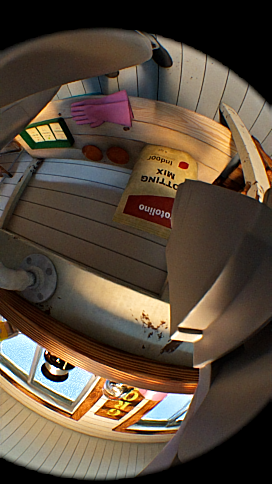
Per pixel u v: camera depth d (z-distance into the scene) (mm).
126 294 145
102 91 341
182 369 112
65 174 774
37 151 676
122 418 501
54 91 147
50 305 160
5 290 163
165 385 91
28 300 167
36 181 815
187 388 83
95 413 530
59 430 478
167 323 132
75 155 648
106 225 685
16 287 121
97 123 373
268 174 150
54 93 152
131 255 646
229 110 125
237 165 349
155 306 138
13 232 797
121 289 147
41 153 693
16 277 120
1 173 818
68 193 750
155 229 400
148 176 387
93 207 709
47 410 600
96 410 548
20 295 170
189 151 346
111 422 504
